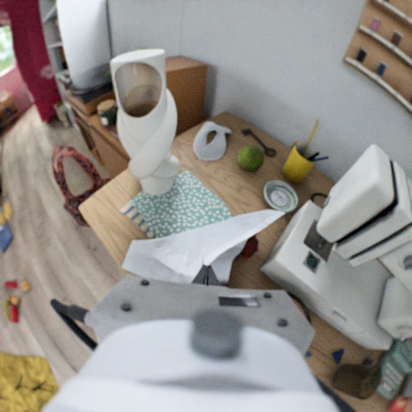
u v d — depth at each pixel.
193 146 0.527
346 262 0.298
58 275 0.890
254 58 0.467
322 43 0.301
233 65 0.531
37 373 0.468
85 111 0.678
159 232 0.380
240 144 0.558
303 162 0.431
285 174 0.504
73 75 0.750
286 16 0.298
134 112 0.304
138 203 0.408
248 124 0.628
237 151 0.539
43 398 0.365
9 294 0.693
